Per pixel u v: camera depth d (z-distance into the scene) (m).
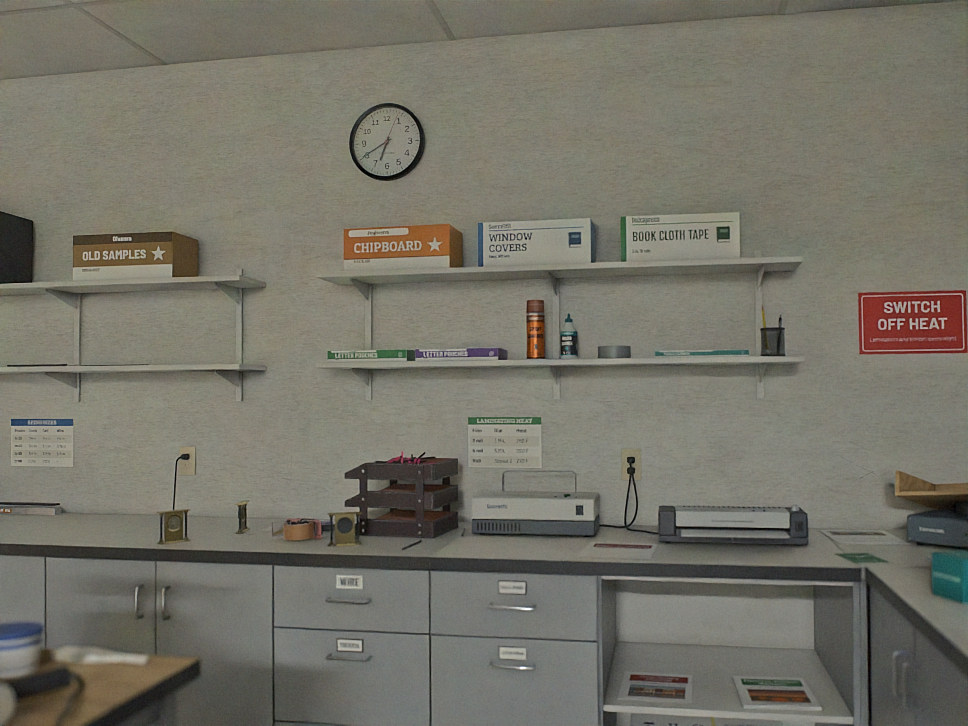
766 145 3.323
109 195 3.826
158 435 3.750
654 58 3.410
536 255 3.233
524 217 3.486
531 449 3.451
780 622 3.255
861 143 3.260
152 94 3.802
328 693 2.802
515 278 3.443
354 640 2.789
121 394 3.788
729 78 3.355
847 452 3.239
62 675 1.450
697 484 3.334
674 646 3.285
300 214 3.660
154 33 3.461
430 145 3.565
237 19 3.341
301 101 3.674
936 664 1.894
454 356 3.271
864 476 3.225
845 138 3.271
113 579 2.952
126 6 3.214
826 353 3.262
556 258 3.219
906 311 3.212
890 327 3.221
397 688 2.761
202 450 3.710
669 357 3.131
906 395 3.207
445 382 3.526
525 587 2.694
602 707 2.664
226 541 3.050
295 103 3.678
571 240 3.211
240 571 2.869
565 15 3.333
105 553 2.947
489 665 2.676
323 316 3.628
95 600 2.963
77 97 3.870
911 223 3.220
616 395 3.400
